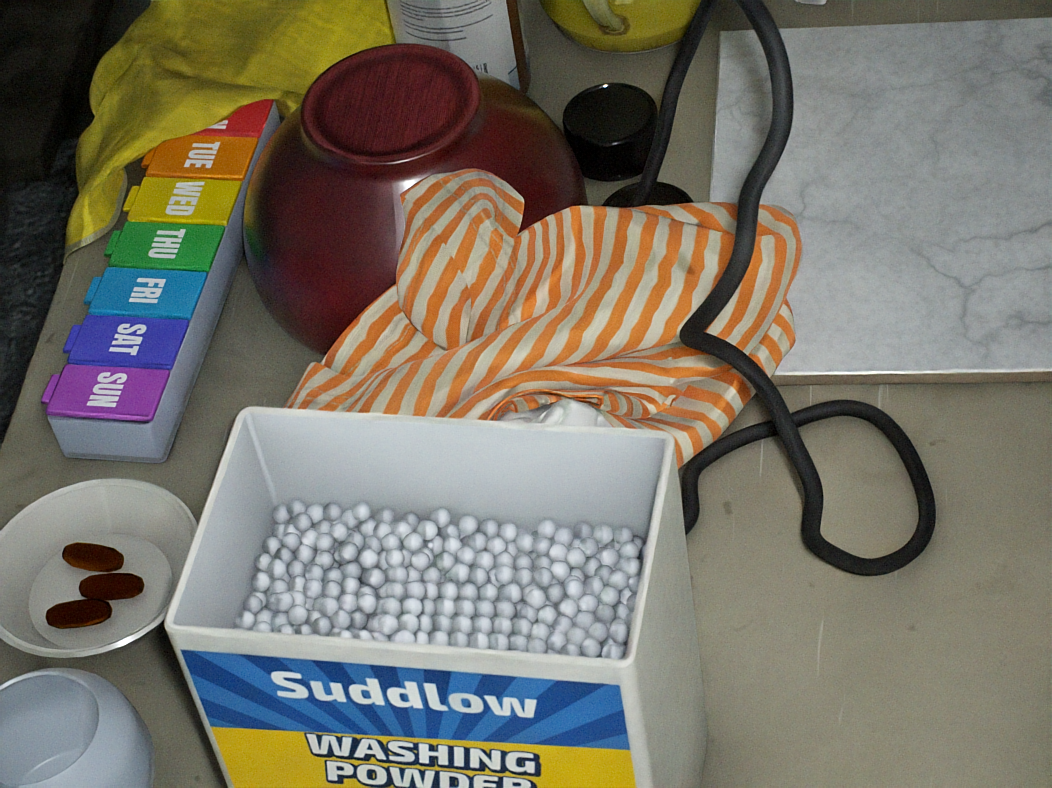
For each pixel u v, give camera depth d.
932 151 0.928
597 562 0.683
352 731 0.651
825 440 0.843
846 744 0.755
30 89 2.382
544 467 0.676
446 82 0.883
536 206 0.875
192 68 1.013
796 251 0.856
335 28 1.021
